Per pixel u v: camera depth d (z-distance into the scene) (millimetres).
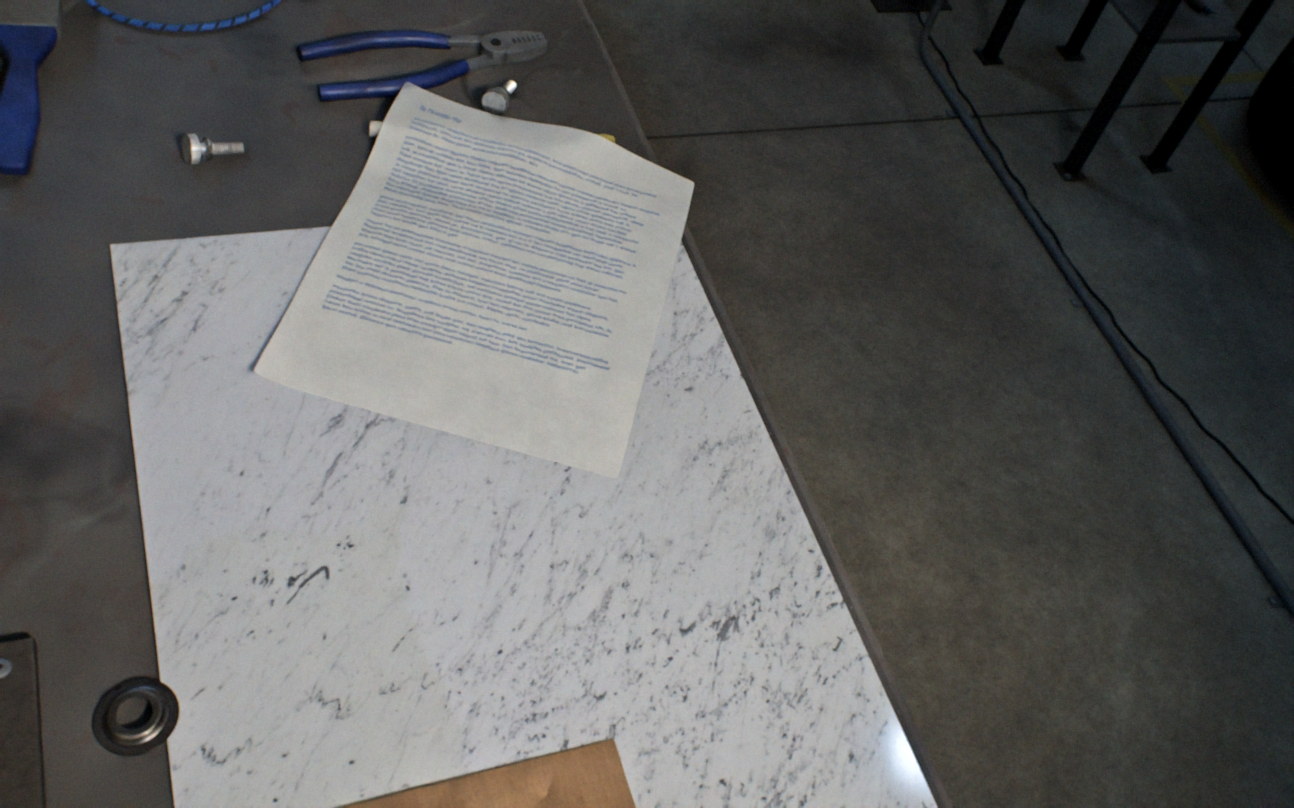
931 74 2561
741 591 710
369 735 618
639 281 839
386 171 857
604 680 660
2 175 791
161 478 681
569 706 648
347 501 695
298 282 782
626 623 683
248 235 797
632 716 651
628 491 736
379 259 806
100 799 579
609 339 803
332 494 696
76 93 847
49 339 724
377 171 855
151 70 874
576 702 650
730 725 659
